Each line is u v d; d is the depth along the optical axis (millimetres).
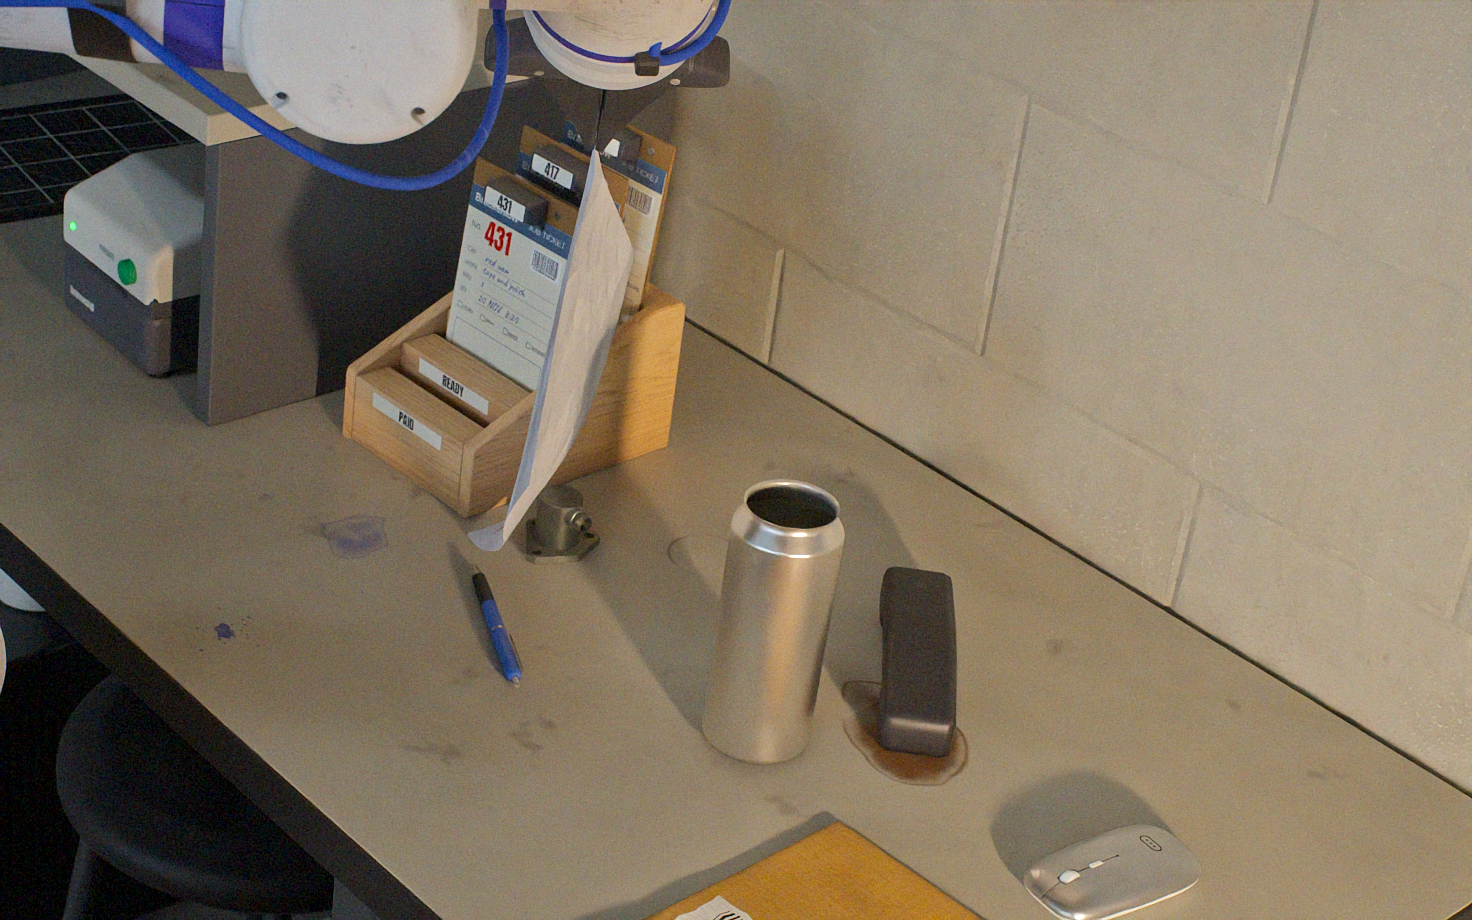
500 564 1766
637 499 1861
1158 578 1820
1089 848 1526
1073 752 1647
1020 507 1903
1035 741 1653
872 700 1673
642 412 1894
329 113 1127
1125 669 1738
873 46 1900
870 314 1971
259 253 1842
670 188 2108
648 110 2039
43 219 2151
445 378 1854
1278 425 1709
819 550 1523
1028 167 1817
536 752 1585
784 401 2014
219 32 1135
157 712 1632
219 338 1851
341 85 1121
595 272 1689
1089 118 1766
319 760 1554
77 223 1948
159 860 1856
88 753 1938
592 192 1634
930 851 1543
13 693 2333
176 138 2316
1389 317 1622
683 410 1984
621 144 1825
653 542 1812
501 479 1819
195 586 1701
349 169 1176
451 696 1626
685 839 1527
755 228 2044
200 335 1858
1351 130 1609
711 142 2056
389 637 1675
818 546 1523
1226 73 1671
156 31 1135
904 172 1908
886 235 1937
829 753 1618
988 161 1843
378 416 1856
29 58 2389
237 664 1630
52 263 2082
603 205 1665
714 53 1448
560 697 1638
